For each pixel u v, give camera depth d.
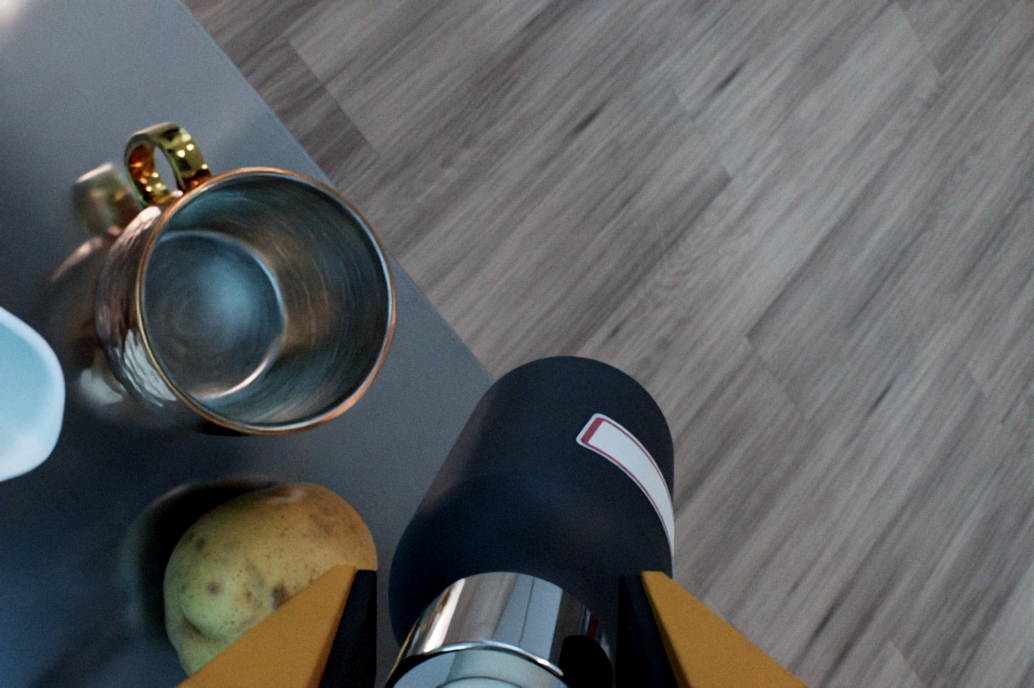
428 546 0.123
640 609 0.103
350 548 0.433
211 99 0.475
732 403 1.756
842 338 1.882
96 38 0.452
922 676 1.957
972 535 2.034
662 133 1.701
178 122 0.468
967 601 2.022
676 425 1.698
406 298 0.518
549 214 1.594
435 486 0.134
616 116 1.658
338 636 0.096
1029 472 2.122
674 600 0.103
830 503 1.857
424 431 0.521
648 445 0.151
